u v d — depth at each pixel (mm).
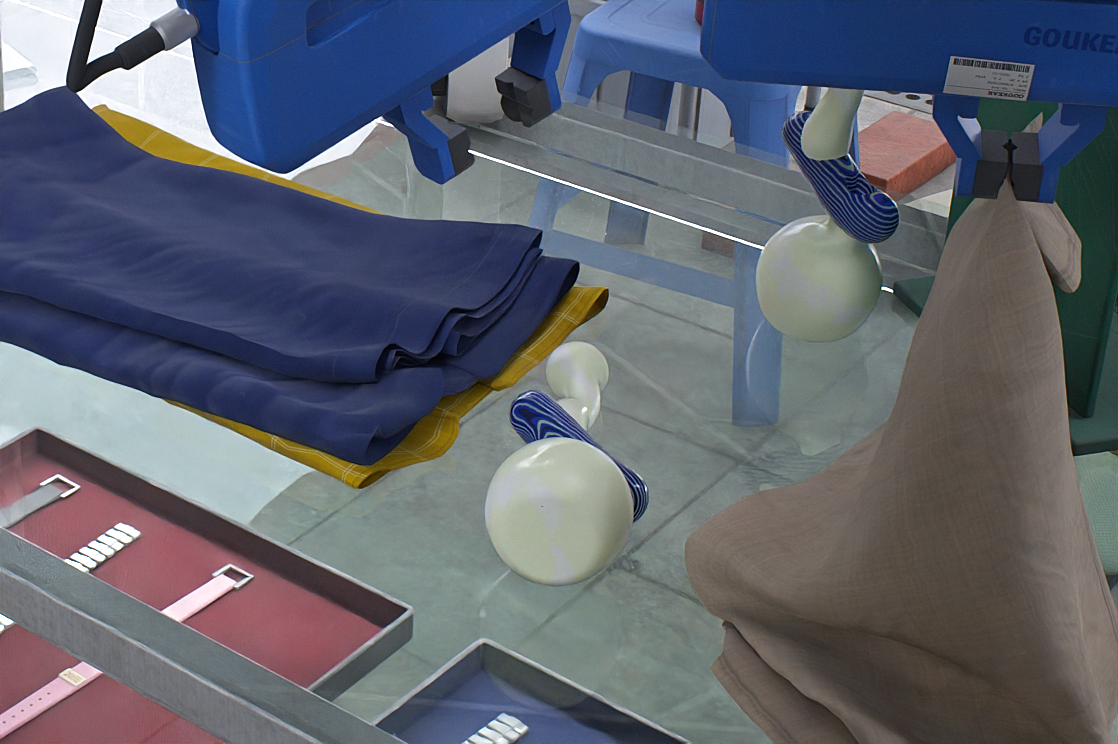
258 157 755
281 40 739
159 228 1102
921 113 3629
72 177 1158
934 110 731
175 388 972
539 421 925
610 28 2779
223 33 740
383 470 949
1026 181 740
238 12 730
